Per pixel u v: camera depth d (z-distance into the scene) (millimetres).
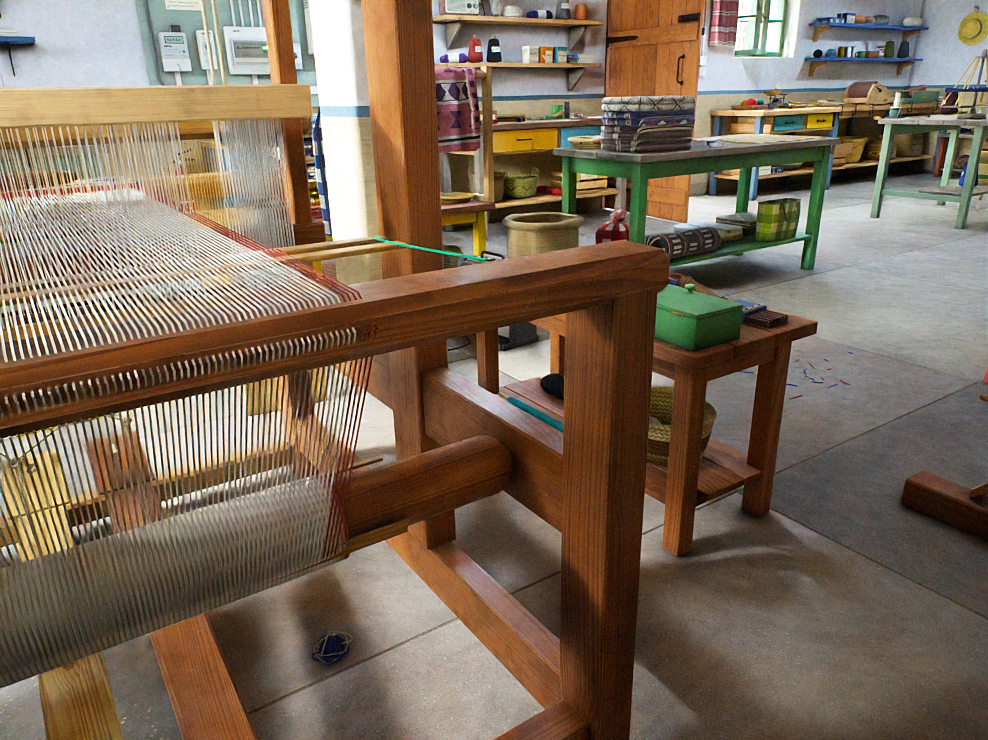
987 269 4126
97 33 4072
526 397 2205
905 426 2265
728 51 6812
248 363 576
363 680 1329
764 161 3709
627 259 786
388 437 2264
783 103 7107
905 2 8099
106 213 1120
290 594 1561
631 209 3341
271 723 1242
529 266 747
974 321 3241
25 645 691
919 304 3505
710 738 1196
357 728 1229
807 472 2009
